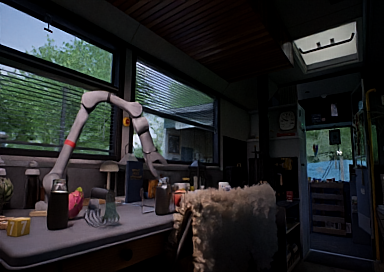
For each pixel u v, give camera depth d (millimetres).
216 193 975
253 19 1623
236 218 1056
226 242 994
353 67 2972
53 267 613
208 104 2664
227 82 2774
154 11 1555
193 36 1848
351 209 3475
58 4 1333
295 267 2556
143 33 1755
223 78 2661
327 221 3867
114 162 1469
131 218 916
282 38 1929
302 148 3115
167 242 936
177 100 2223
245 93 3175
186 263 1014
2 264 525
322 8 1913
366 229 2998
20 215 931
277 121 3310
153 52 1917
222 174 2779
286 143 3077
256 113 3521
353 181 3494
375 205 2711
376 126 2785
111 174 1561
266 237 1407
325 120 4054
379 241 2703
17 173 1131
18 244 567
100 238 665
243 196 1214
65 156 1023
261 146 2820
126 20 1618
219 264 936
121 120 1648
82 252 614
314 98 4199
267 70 2435
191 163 2297
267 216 1380
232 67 2378
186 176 2216
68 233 680
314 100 4196
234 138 3095
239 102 3245
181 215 897
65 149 1026
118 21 1592
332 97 4018
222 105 2878
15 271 502
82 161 1404
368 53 2572
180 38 1873
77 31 1490
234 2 1467
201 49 2036
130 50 1753
